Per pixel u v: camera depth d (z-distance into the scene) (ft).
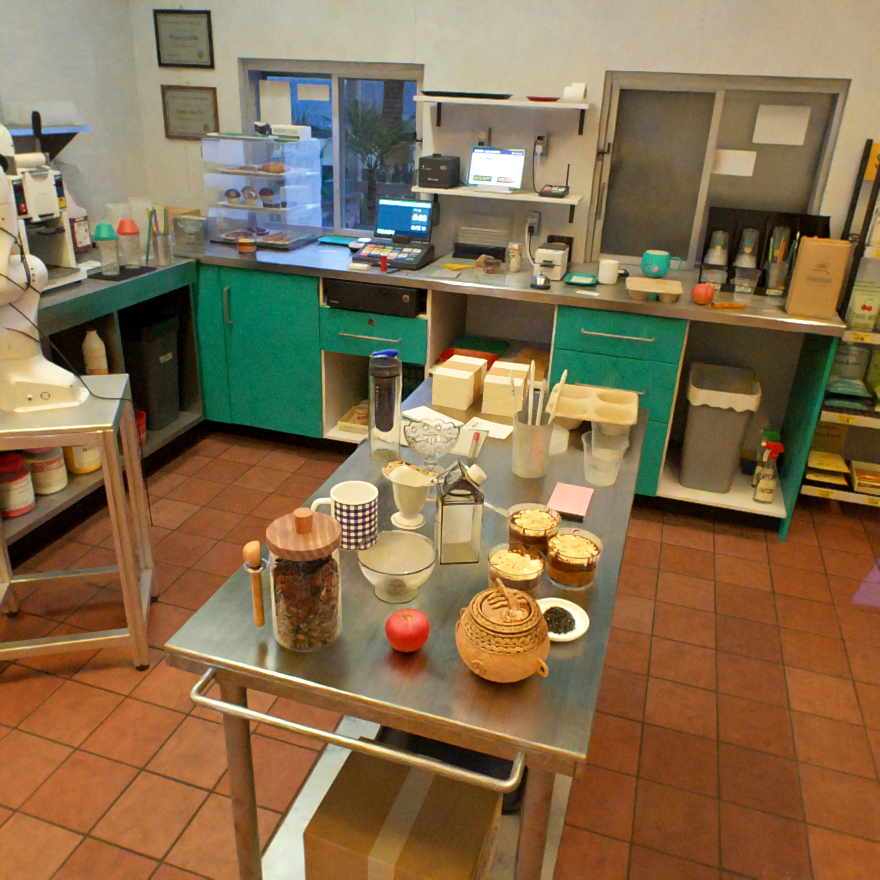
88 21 11.568
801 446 9.980
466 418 6.250
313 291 11.008
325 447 12.327
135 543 9.723
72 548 9.567
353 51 11.523
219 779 6.517
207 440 12.552
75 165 10.836
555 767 3.186
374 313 10.858
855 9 9.509
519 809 5.349
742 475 11.261
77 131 10.656
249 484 11.242
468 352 11.398
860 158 10.101
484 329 12.559
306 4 11.464
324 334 11.226
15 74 10.500
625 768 6.782
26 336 6.556
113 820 6.116
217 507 10.610
